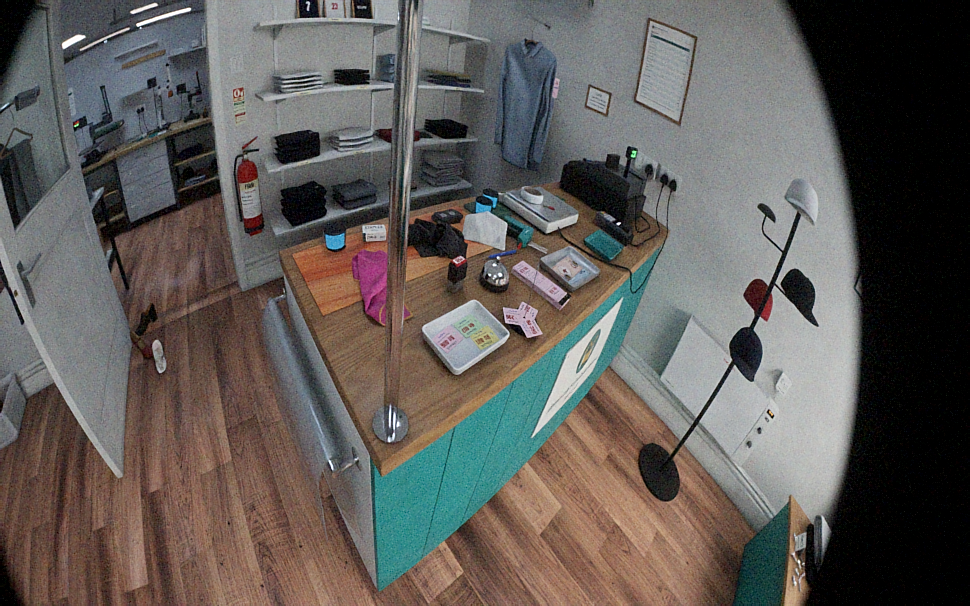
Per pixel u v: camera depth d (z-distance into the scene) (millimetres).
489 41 2130
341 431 681
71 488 977
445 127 2348
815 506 643
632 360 1860
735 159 991
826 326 631
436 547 1227
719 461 1327
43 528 753
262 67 1627
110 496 1053
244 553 1095
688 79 1085
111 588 780
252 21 1442
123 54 2223
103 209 1728
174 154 3276
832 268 564
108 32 3802
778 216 832
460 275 769
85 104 2150
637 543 1189
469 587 1116
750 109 827
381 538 721
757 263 1000
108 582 790
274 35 1560
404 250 355
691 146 1205
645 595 1007
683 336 1434
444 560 1191
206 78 3154
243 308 2121
